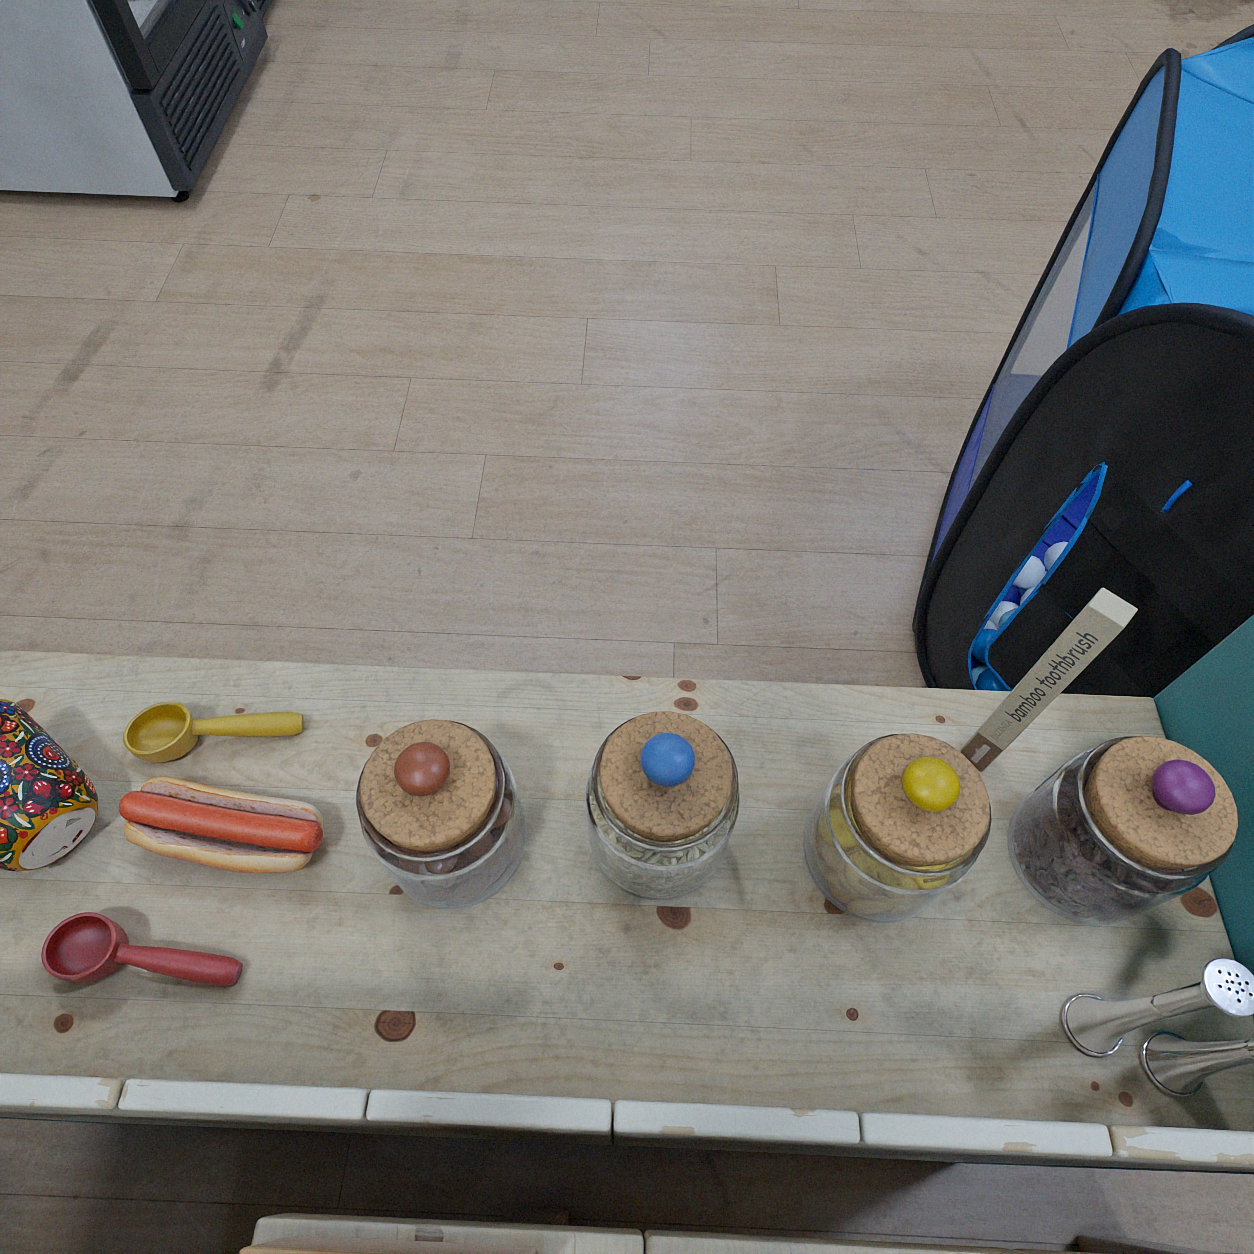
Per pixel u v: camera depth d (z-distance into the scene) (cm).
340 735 61.0
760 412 163.4
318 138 208.7
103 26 163.0
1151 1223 98.4
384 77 223.3
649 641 137.1
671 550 146.4
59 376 166.0
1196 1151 33.0
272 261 184.6
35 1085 33.7
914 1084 50.1
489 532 147.9
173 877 55.7
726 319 176.8
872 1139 33.1
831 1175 100.3
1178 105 87.7
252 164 202.8
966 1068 50.6
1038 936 54.4
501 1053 50.7
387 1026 51.3
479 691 62.9
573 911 54.9
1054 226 194.0
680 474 155.2
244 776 59.3
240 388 165.0
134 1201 98.3
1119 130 106.5
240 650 135.4
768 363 170.3
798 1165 100.8
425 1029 51.3
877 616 140.0
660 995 52.4
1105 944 54.3
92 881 55.6
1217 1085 50.3
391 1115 33.3
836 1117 33.5
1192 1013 52.3
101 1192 98.7
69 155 183.6
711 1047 51.0
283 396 164.1
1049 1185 100.1
